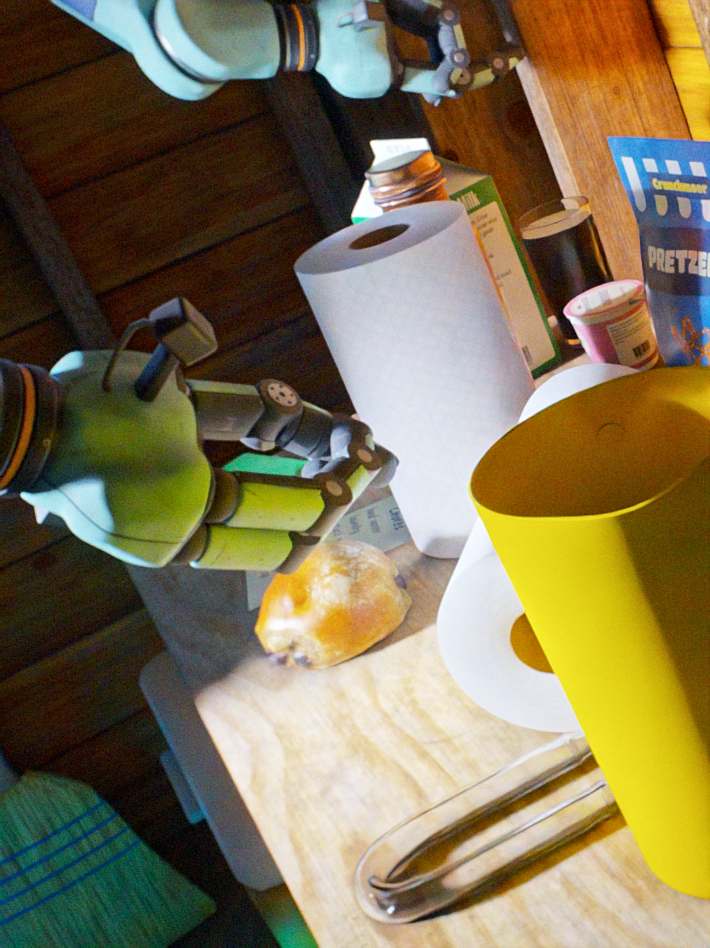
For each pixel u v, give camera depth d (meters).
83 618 2.310
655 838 0.654
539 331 1.334
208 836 2.267
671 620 0.588
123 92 2.186
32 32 2.110
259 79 2.274
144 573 1.204
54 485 0.636
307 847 0.793
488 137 1.907
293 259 2.362
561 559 0.579
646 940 0.652
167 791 2.336
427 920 0.709
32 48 2.114
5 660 2.263
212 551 0.687
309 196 2.354
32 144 2.139
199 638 1.064
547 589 0.593
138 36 1.256
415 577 1.046
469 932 0.692
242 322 2.341
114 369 0.672
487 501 0.637
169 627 1.096
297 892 0.760
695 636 0.593
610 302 1.243
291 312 2.377
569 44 1.499
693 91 1.544
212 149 2.266
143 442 0.650
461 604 0.782
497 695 0.806
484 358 1.009
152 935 2.025
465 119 1.886
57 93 2.142
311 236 2.369
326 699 0.929
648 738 0.617
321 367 2.421
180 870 2.209
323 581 0.960
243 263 2.323
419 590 1.025
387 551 1.099
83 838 1.993
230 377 2.350
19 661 2.274
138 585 1.186
